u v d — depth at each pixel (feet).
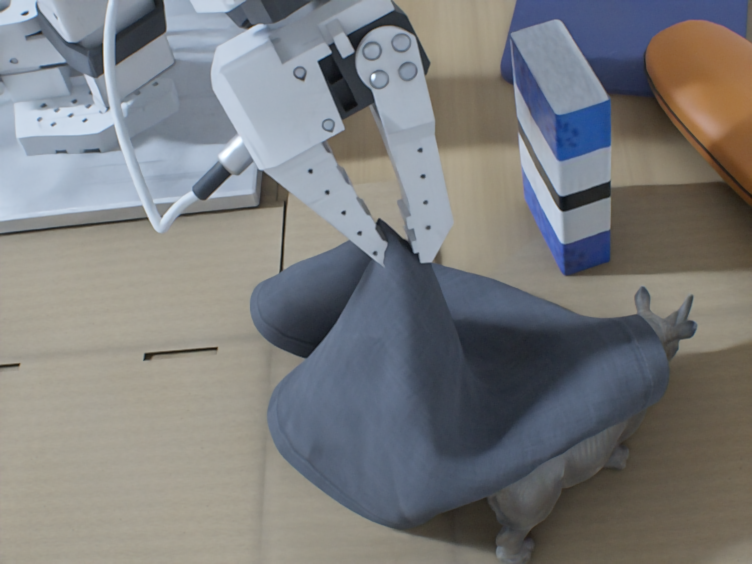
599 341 1.538
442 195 1.395
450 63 2.180
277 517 1.666
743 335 1.729
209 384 1.820
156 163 2.064
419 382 1.421
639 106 2.047
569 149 1.622
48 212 2.036
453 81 2.150
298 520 1.659
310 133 1.312
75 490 1.739
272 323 1.738
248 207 2.027
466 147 2.048
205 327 1.887
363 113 2.134
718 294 1.779
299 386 1.603
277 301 1.697
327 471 1.591
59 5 1.810
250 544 1.647
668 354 1.604
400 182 1.407
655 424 1.664
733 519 1.559
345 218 1.388
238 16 1.473
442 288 1.827
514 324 1.708
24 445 1.801
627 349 1.503
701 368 1.707
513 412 1.501
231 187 2.001
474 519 1.620
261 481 1.706
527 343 1.656
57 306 1.959
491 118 2.081
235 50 1.307
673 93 1.913
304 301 1.661
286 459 1.642
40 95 2.135
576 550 1.569
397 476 1.464
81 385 1.854
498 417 1.508
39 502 1.735
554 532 1.590
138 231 2.032
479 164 2.020
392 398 1.437
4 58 2.047
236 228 2.002
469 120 2.085
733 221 1.857
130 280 1.968
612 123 2.032
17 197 2.068
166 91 2.099
